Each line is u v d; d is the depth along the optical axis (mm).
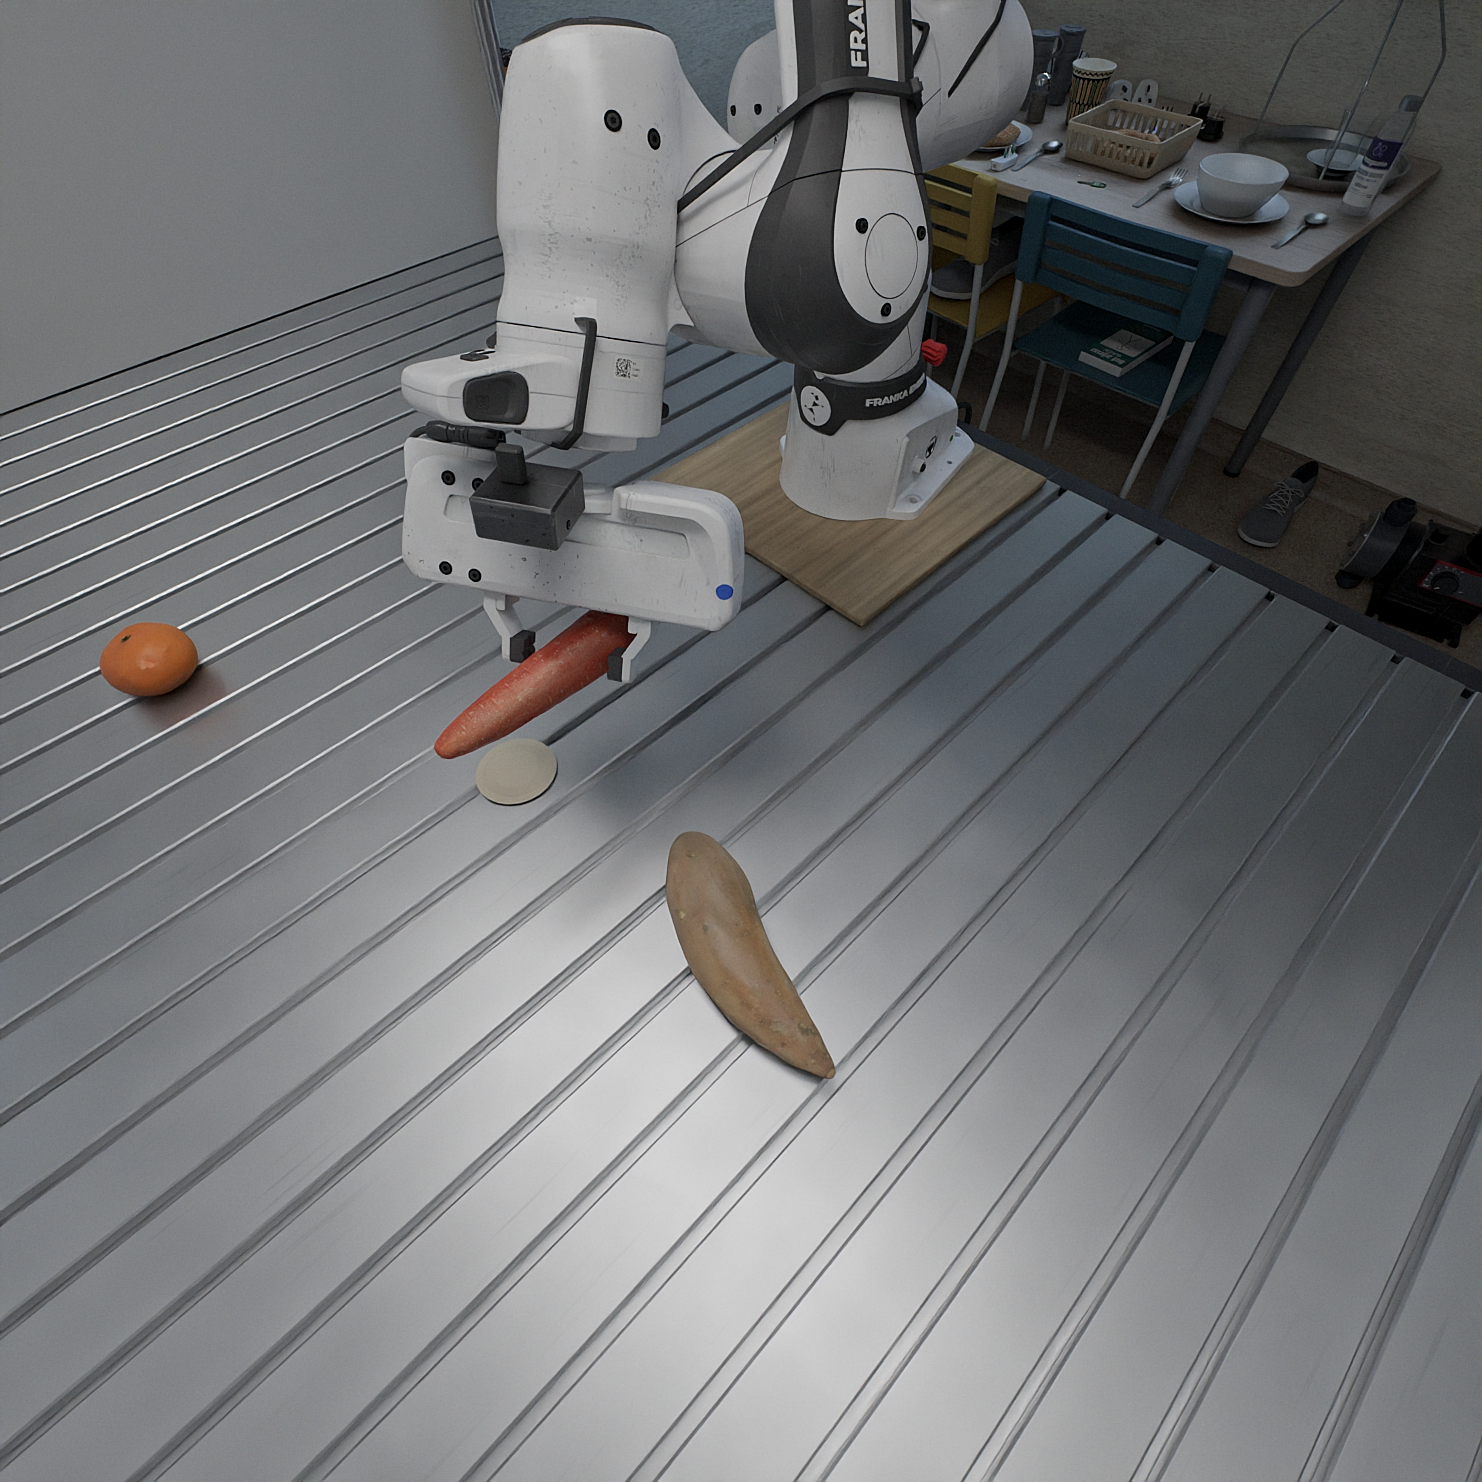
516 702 470
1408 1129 481
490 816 617
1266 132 1700
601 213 367
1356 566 1832
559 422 399
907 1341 431
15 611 756
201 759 651
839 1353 419
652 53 357
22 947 564
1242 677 697
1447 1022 519
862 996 532
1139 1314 428
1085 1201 460
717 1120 487
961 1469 392
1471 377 1796
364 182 1084
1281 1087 496
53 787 636
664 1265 453
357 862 594
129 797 630
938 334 2689
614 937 570
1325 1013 523
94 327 973
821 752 652
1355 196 1448
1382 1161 471
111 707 685
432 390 372
